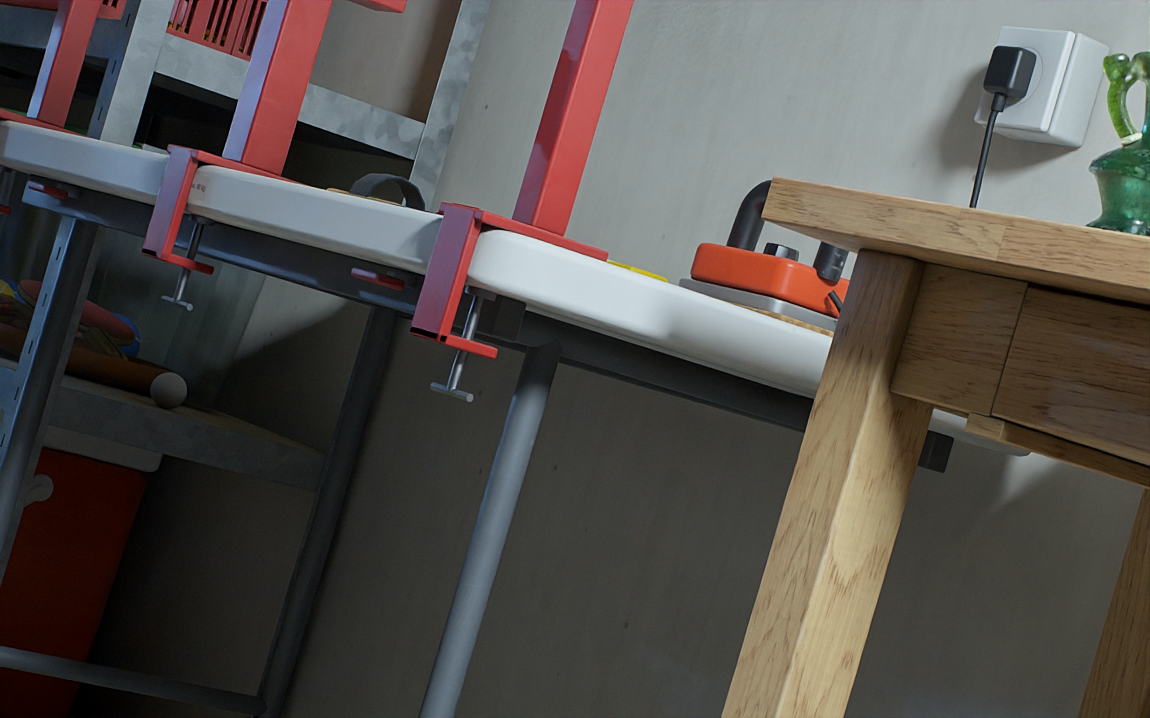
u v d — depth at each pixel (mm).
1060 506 2155
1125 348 1562
